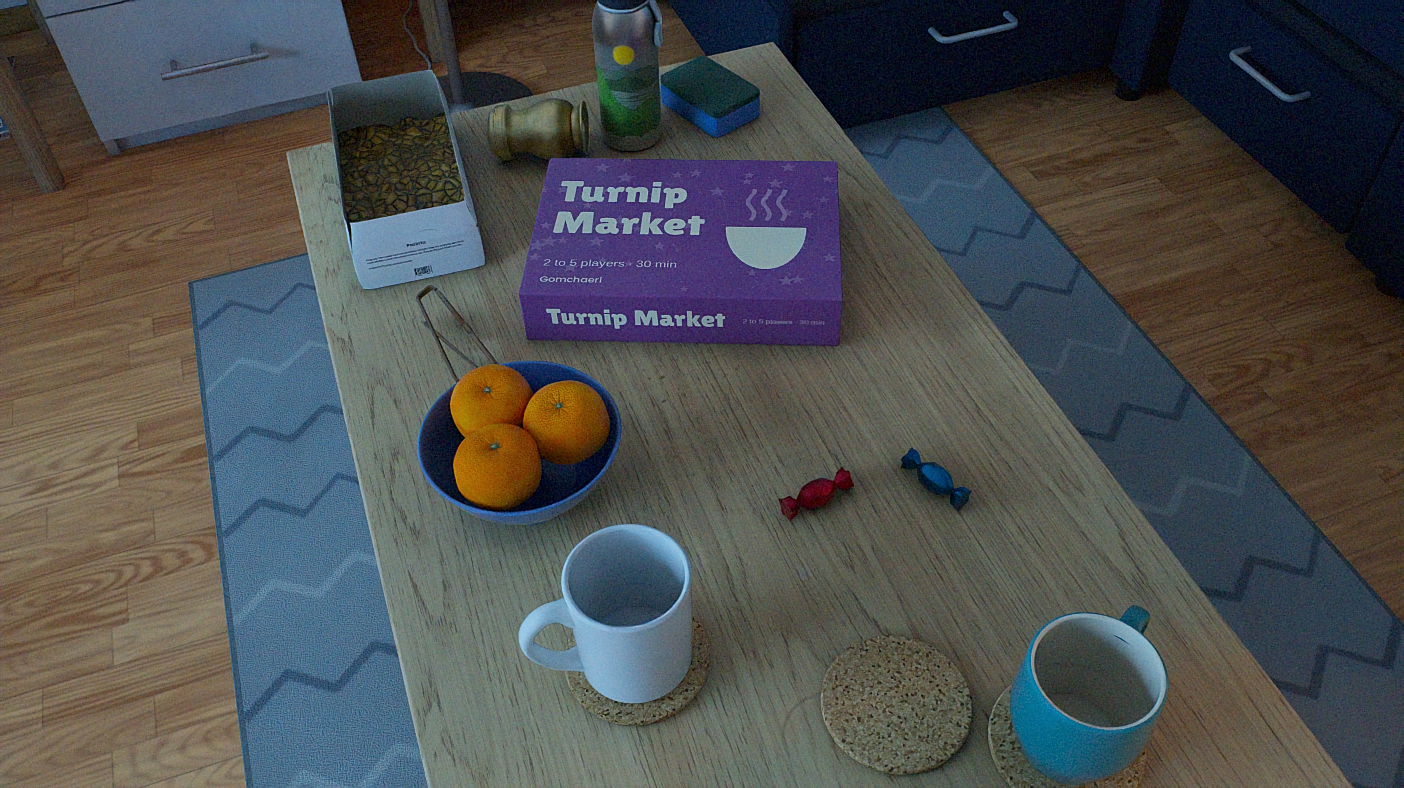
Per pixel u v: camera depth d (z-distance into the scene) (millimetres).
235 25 1907
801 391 987
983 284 1726
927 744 766
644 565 798
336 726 1278
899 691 792
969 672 808
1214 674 802
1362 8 1539
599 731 785
